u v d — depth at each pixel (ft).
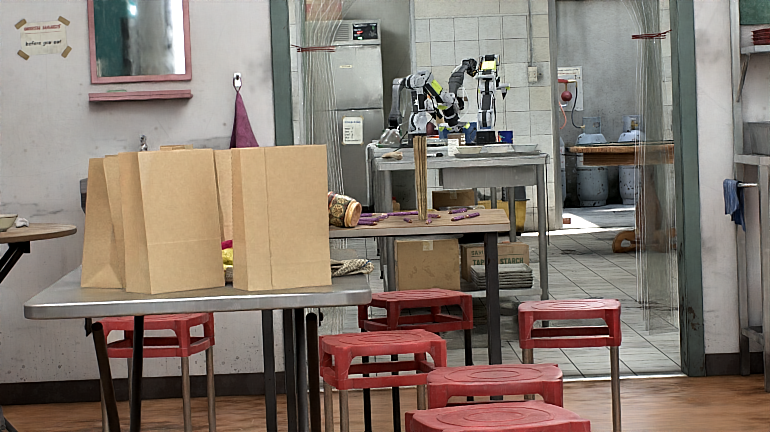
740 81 23.258
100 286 11.918
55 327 23.737
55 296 11.460
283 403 23.000
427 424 11.744
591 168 63.015
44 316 11.010
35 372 23.762
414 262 29.357
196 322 18.597
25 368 23.757
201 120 23.635
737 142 23.611
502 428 11.490
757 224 23.812
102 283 11.922
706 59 23.697
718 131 23.745
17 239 17.896
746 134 23.752
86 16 23.547
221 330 23.772
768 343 22.330
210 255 11.619
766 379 22.351
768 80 23.722
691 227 23.755
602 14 63.924
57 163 23.633
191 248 11.538
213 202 11.661
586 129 63.163
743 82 23.257
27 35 23.540
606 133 64.130
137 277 11.479
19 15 23.533
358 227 17.011
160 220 11.420
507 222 16.875
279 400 23.253
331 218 16.963
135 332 13.503
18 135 23.608
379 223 17.483
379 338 16.309
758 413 20.923
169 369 23.787
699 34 23.679
